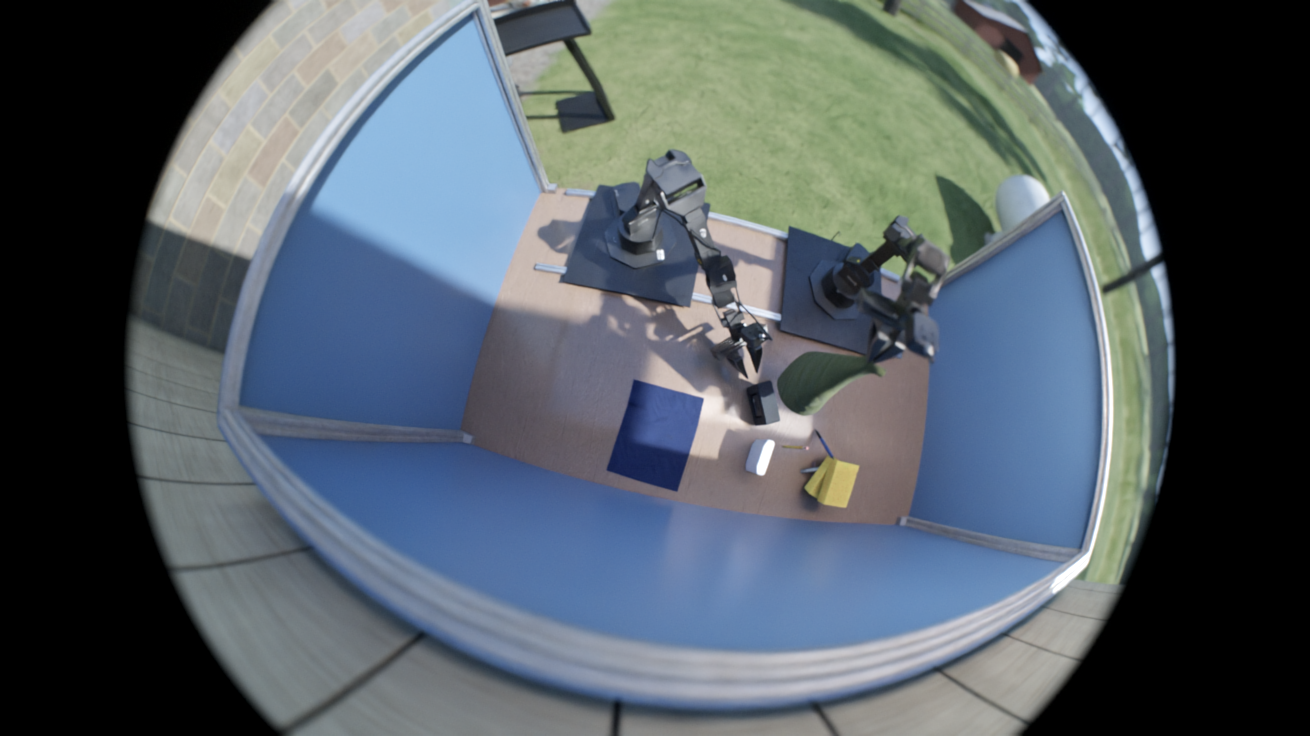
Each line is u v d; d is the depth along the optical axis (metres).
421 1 0.958
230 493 0.170
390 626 0.199
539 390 0.982
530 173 0.985
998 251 0.629
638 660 0.154
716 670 0.150
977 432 0.684
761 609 0.301
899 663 0.143
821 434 0.962
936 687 0.148
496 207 0.864
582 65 1.554
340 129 0.261
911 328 0.356
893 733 0.106
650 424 0.963
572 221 1.085
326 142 0.245
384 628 0.190
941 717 0.091
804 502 0.924
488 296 0.976
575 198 1.103
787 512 0.919
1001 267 0.626
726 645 0.222
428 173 0.540
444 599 0.156
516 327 1.016
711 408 0.976
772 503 0.925
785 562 0.483
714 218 1.072
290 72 0.444
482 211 0.801
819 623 0.261
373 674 0.126
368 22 0.711
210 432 0.221
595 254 1.032
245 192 0.603
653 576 0.367
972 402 0.735
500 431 0.959
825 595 0.340
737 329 0.808
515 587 0.255
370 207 0.422
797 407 0.724
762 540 0.621
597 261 1.028
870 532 0.763
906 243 0.457
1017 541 0.379
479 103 0.587
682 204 0.641
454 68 0.442
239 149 0.411
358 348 0.489
